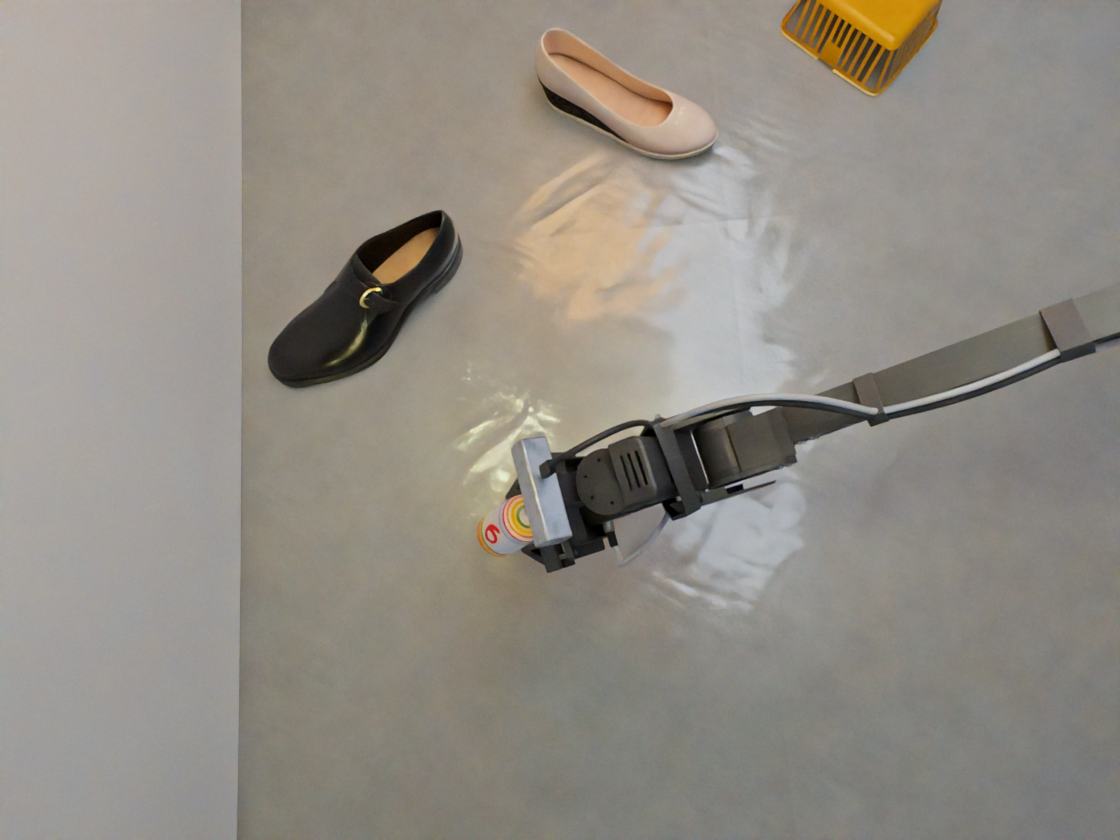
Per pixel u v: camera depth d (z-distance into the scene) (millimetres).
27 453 619
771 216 998
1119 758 871
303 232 1023
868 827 870
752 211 1000
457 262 989
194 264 898
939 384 584
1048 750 876
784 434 628
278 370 956
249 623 939
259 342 1000
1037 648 894
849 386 615
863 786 878
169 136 867
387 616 933
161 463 800
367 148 1039
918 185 996
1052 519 918
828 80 1026
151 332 801
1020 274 970
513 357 981
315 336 945
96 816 669
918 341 961
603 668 912
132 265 778
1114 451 928
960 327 962
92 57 744
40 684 616
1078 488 923
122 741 708
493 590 933
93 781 668
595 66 990
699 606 919
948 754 879
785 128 1017
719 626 914
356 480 963
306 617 937
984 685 890
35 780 604
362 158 1037
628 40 1049
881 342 963
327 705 919
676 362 971
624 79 992
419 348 989
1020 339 559
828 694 896
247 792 906
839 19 964
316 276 1012
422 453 965
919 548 919
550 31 933
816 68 1030
